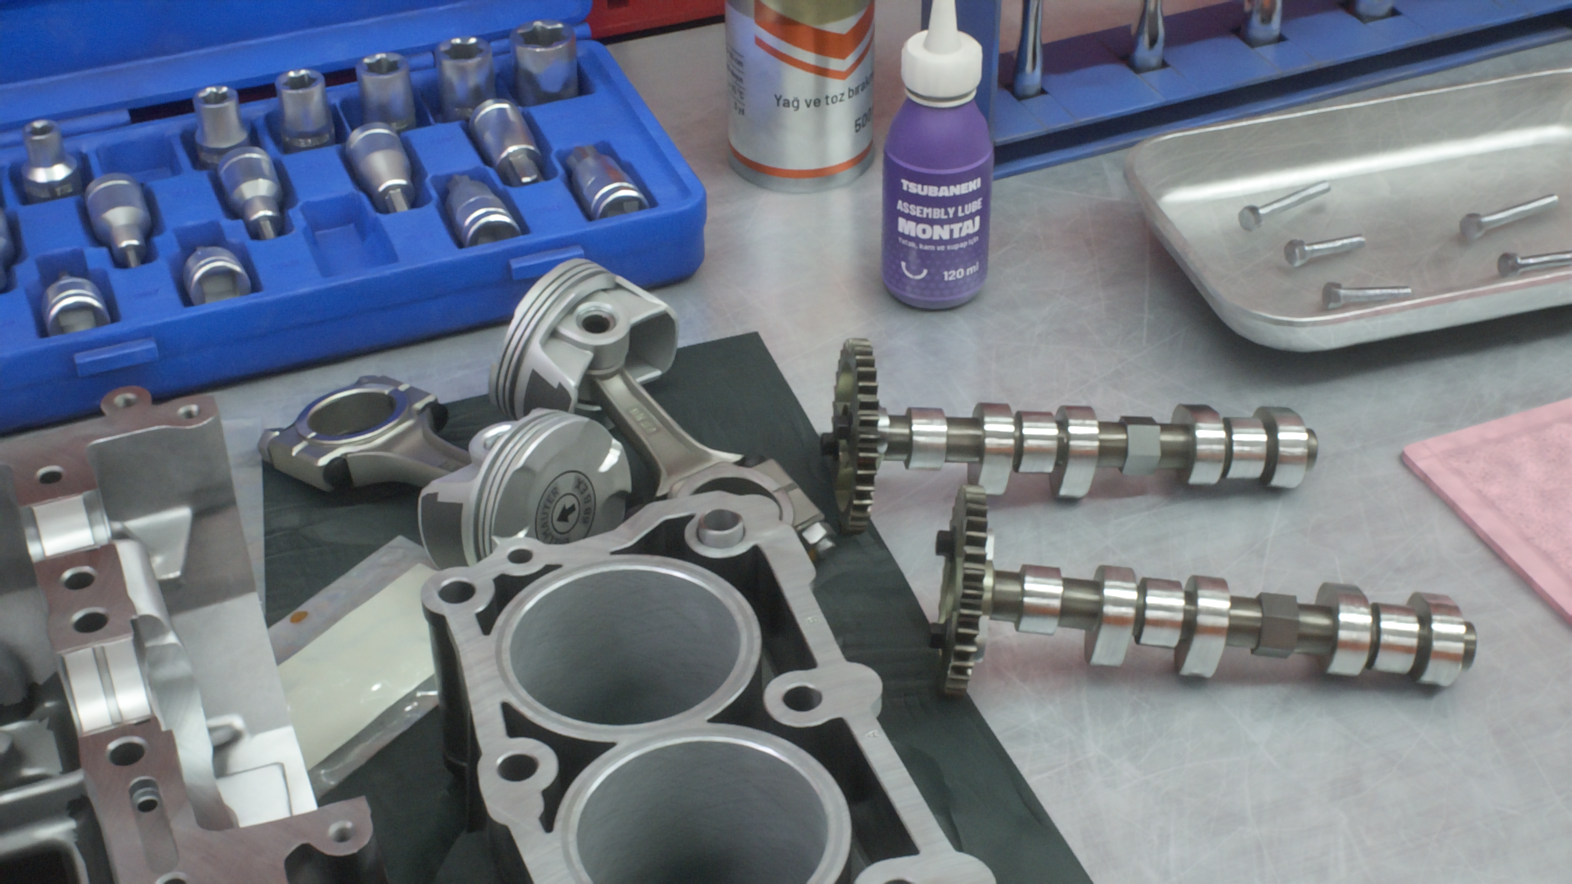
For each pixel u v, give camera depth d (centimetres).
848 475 86.6
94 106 101.0
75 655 60.9
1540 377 93.2
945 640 77.4
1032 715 78.5
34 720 69.7
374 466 86.0
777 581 72.0
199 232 96.2
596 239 95.1
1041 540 85.6
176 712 65.9
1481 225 97.6
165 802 56.7
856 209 103.3
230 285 93.8
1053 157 105.9
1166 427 86.3
